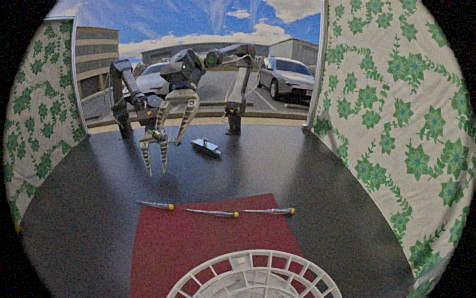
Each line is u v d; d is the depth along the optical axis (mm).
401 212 227
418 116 177
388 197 294
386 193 306
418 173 185
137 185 394
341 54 457
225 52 441
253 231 305
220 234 295
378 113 340
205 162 518
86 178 369
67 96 423
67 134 477
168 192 389
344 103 515
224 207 360
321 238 281
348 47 400
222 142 643
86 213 255
